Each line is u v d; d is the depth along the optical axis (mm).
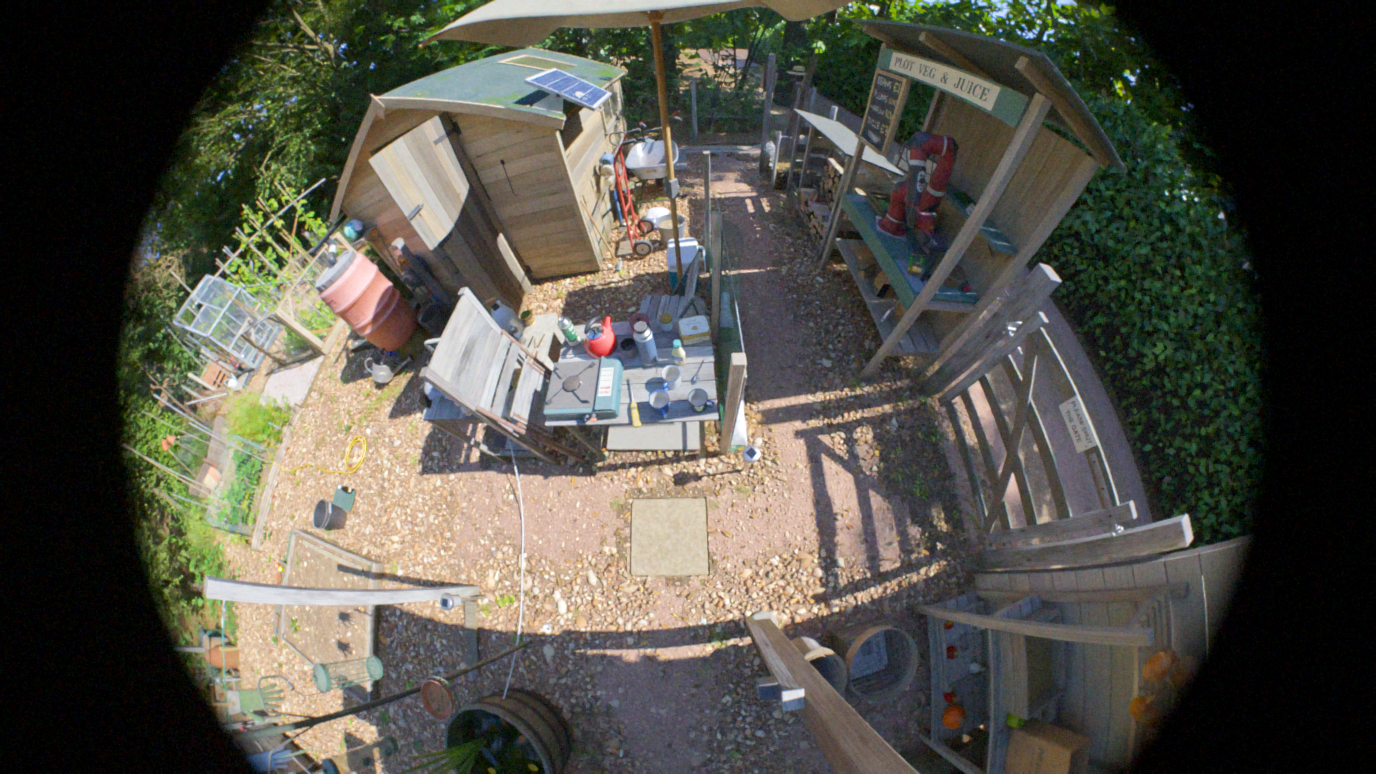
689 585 1535
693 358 1406
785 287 2604
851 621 1378
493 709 890
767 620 1374
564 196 2057
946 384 1859
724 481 1833
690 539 1653
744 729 1106
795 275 2688
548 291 2733
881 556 1528
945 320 1727
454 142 1414
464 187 1627
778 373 2164
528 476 1868
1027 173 834
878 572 1490
